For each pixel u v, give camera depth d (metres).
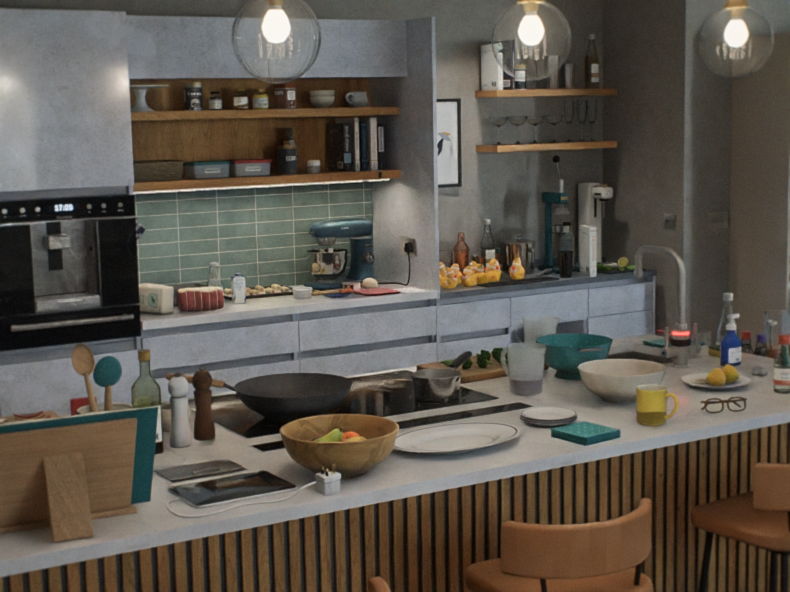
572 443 3.300
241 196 6.276
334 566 3.260
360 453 2.957
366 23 6.106
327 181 6.185
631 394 3.672
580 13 7.211
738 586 3.999
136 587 2.996
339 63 6.056
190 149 6.119
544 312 6.690
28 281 5.208
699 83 6.836
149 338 5.495
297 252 6.463
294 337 5.846
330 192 6.521
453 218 6.930
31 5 5.684
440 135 6.816
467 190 6.957
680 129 6.844
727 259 7.079
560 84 7.194
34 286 5.223
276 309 5.772
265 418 3.622
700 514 3.578
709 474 3.884
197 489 2.938
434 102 6.087
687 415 3.570
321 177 6.165
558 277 6.808
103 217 5.336
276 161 6.353
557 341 4.213
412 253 6.346
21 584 2.844
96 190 5.357
